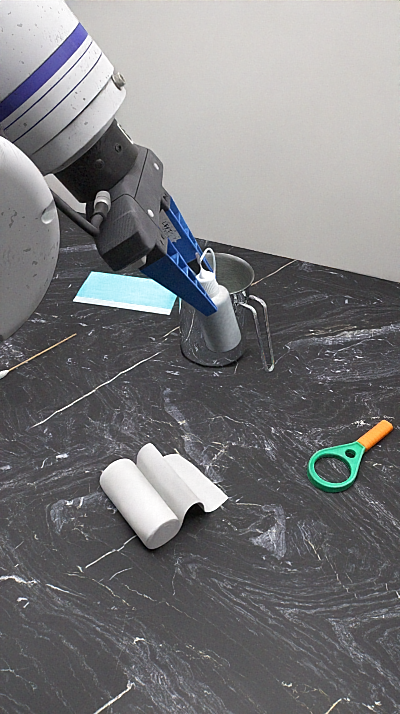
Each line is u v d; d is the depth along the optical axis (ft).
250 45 3.028
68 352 2.992
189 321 2.792
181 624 1.946
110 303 3.314
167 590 2.036
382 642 1.911
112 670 1.830
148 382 2.834
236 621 1.957
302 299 3.388
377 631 1.938
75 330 3.130
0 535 2.186
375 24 2.755
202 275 1.554
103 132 1.245
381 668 1.848
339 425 2.643
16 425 2.606
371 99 2.968
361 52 2.852
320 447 2.543
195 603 2.002
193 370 2.906
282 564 2.119
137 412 2.681
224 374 2.888
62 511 2.272
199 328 2.776
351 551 2.163
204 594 2.027
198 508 2.295
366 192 3.277
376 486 2.390
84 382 2.826
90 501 2.309
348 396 2.786
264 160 3.390
